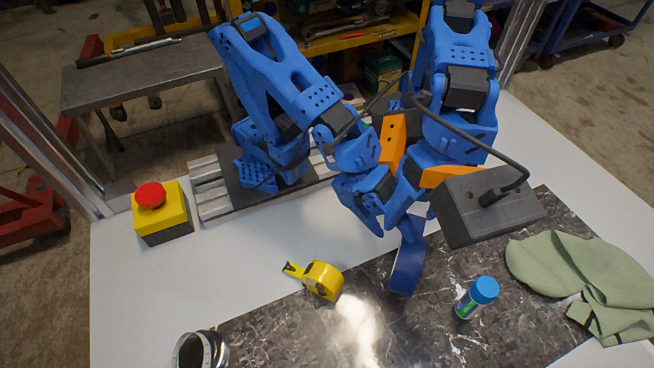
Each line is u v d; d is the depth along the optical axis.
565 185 0.560
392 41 1.985
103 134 1.725
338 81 1.782
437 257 0.477
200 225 0.513
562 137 0.634
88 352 1.069
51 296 1.186
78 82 1.171
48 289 1.202
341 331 0.414
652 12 2.637
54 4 2.747
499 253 0.480
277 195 0.529
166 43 1.312
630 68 2.110
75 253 1.295
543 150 0.612
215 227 0.511
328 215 0.524
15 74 2.089
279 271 0.466
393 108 0.590
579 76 2.048
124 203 0.517
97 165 1.588
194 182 0.529
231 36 0.320
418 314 0.427
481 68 0.275
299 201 0.541
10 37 2.400
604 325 0.400
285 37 0.344
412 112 0.361
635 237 0.496
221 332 0.414
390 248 0.488
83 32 2.425
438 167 0.290
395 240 0.496
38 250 1.302
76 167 0.446
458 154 0.300
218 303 0.437
